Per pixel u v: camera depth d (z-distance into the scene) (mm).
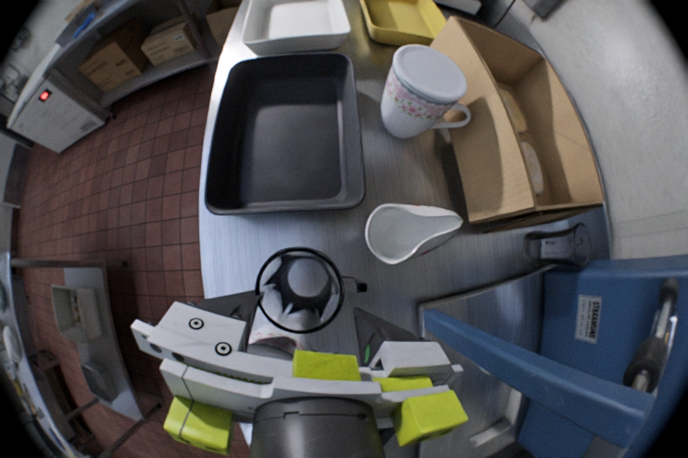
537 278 257
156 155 1104
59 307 542
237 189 251
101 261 760
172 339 69
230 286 239
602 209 221
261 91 271
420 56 179
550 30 212
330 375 75
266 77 268
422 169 283
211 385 60
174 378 57
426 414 69
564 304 206
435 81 175
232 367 72
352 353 244
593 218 244
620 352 90
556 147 268
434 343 124
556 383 57
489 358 115
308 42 266
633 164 144
